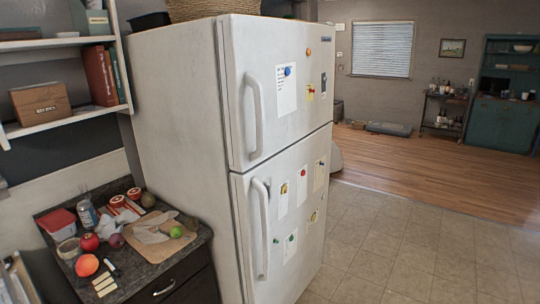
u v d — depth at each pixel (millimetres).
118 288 761
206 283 1115
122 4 1124
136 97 1113
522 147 3570
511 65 3486
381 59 4910
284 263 1275
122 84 1034
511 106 3502
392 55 4753
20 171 935
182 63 848
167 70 911
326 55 1185
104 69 954
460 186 2912
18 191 940
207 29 731
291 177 1136
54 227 940
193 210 1131
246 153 847
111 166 1262
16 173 924
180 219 1107
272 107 913
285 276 1325
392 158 3768
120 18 1134
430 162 3575
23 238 978
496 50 3532
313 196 1392
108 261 856
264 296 1177
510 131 3617
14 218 941
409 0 4200
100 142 1192
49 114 836
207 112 854
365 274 1861
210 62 769
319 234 1618
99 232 1012
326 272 1914
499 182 2928
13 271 804
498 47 3644
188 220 996
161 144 1108
